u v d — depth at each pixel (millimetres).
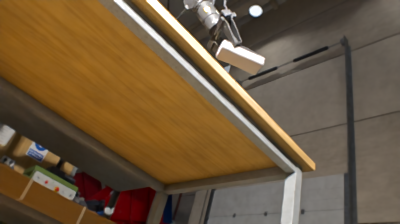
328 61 7461
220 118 1011
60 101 1193
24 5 837
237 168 1245
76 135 1311
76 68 1001
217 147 1158
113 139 1328
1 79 1157
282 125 7302
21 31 926
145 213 9695
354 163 5533
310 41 8362
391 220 4615
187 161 1310
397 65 6072
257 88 8785
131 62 909
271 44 9576
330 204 5307
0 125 3651
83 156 1678
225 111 913
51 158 3973
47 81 1106
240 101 919
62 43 921
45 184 3361
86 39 881
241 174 1252
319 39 8153
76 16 820
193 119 1056
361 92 6301
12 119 1545
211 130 1080
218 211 6989
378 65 6387
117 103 1100
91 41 882
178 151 1261
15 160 3673
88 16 809
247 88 9116
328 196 5415
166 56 797
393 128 5407
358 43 7121
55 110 1260
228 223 6596
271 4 10457
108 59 925
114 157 1411
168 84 944
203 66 845
